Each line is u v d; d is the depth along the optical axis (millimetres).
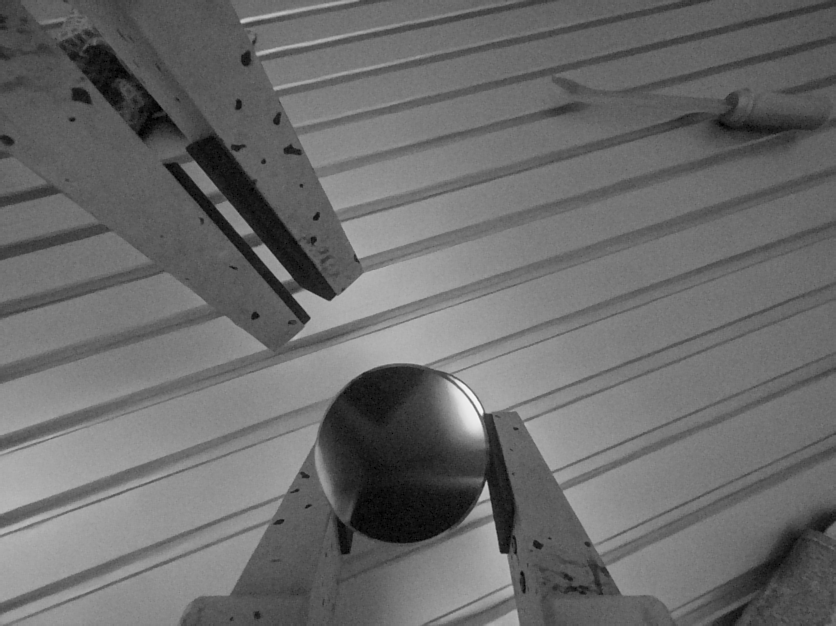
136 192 54
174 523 208
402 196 288
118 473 215
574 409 239
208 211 62
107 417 236
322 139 297
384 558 218
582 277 269
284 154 65
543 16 356
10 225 261
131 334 248
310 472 94
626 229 284
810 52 357
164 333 242
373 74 330
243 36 57
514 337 258
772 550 218
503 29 348
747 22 372
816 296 287
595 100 308
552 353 250
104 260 256
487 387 241
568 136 310
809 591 193
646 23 360
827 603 189
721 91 335
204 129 61
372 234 272
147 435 222
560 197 290
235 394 232
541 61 337
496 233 277
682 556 215
